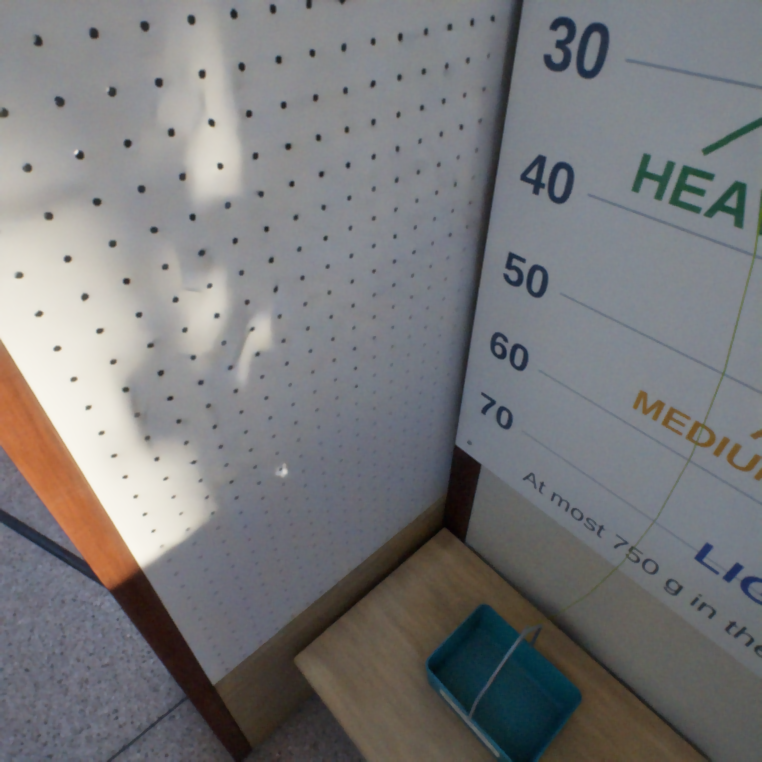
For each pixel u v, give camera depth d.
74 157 0.276
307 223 0.402
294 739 0.914
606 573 0.688
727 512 0.494
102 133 0.279
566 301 0.520
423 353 0.615
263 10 0.302
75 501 0.386
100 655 1.009
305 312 0.449
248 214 0.363
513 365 0.616
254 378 0.448
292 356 0.466
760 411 0.429
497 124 0.494
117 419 0.376
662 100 0.379
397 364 0.589
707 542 0.527
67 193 0.282
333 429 0.569
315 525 0.649
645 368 0.489
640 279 0.453
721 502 0.494
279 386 0.475
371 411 0.602
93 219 0.297
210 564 0.542
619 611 0.704
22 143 0.258
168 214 0.325
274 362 0.455
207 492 0.482
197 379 0.407
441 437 0.770
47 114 0.259
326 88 0.354
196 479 0.463
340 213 0.419
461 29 0.407
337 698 0.745
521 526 0.782
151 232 0.334
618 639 0.734
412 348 0.593
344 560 0.759
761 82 0.334
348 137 0.387
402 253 0.496
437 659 0.749
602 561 0.683
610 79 0.398
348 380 0.541
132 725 0.927
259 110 0.331
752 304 0.397
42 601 1.083
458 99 0.443
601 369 0.526
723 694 0.631
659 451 0.520
